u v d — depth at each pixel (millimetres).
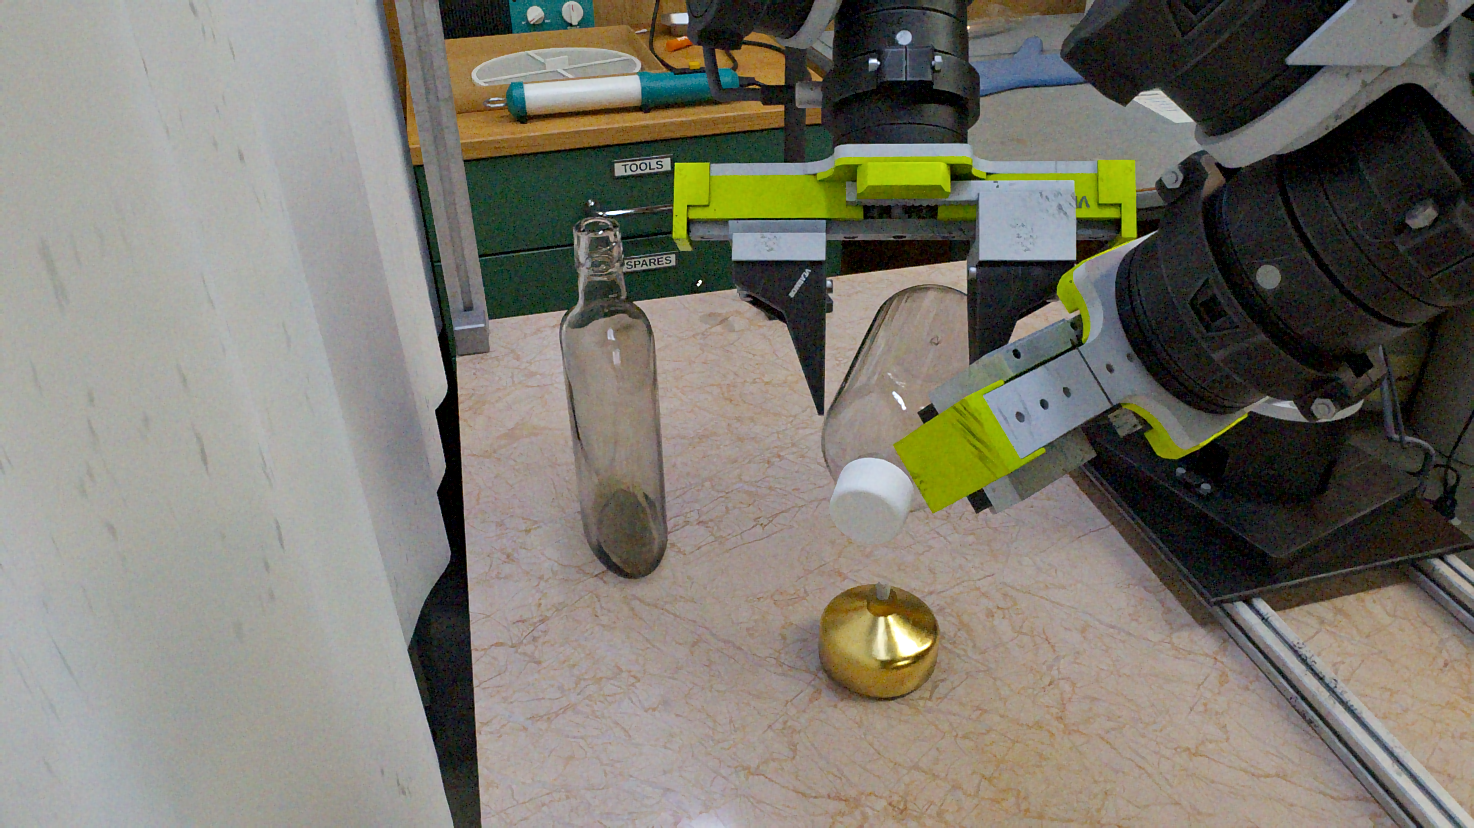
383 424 550
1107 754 520
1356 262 233
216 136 269
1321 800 495
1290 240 242
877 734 534
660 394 815
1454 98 205
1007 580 630
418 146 1145
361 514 369
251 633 216
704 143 1236
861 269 1977
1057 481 713
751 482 717
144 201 172
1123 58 230
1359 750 499
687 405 801
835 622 561
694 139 1230
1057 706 547
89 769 151
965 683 562
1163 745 524
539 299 1286
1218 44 211
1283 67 211
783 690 560
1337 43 200
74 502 171
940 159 399
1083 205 413
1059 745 526
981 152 1166
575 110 1214
